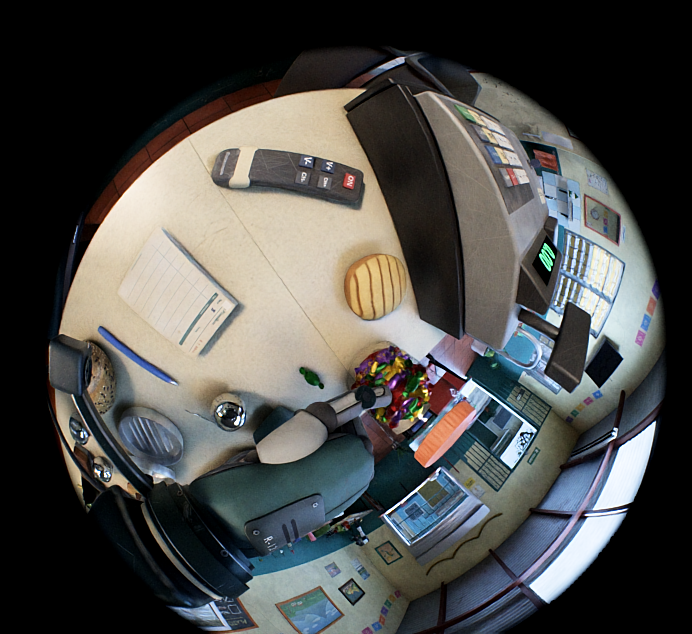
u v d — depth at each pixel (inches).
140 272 3.42
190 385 7.20
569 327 5.89
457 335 11.43
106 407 3.03
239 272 6.48
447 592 43.15
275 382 10.17
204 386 7.72
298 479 2.84
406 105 2.31
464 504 90.92
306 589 37.59
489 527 72.85
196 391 7.53
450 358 112.90
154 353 5.41
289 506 2.46
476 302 8.57
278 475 2.74
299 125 3.70
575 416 71.57
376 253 9.57
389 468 131.62
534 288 5.26
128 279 3.10
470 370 148.82
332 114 3.75
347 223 7.84
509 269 5.62
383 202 8.03
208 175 3.41
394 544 91.44
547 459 78.78
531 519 55.68
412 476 121.23
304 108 3.03
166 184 2.42
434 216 6.52
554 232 5.77
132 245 2.78
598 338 40.61
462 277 8.38
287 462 3.06
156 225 3.20
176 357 6.25
